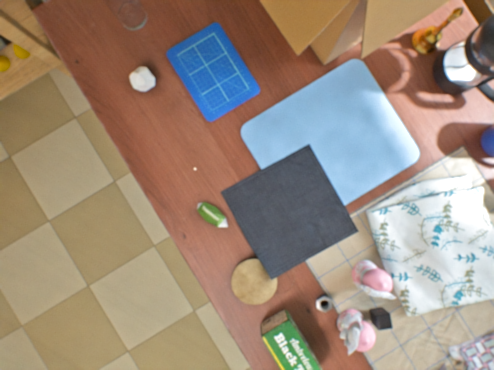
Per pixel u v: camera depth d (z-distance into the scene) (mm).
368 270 755
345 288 826
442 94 840
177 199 833
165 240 1577
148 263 1574
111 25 844
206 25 844
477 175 834
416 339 823
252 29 844
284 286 827
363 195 834
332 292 826
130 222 1579
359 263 819
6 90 1373
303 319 825
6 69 1372
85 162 1586
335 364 822
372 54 843
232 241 830
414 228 814
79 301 1569
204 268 828
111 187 1584
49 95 1595
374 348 823
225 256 829
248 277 813
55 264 1574
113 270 1575
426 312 811
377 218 808
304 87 841
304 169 829
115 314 1568
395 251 810
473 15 1030
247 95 836
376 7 579
